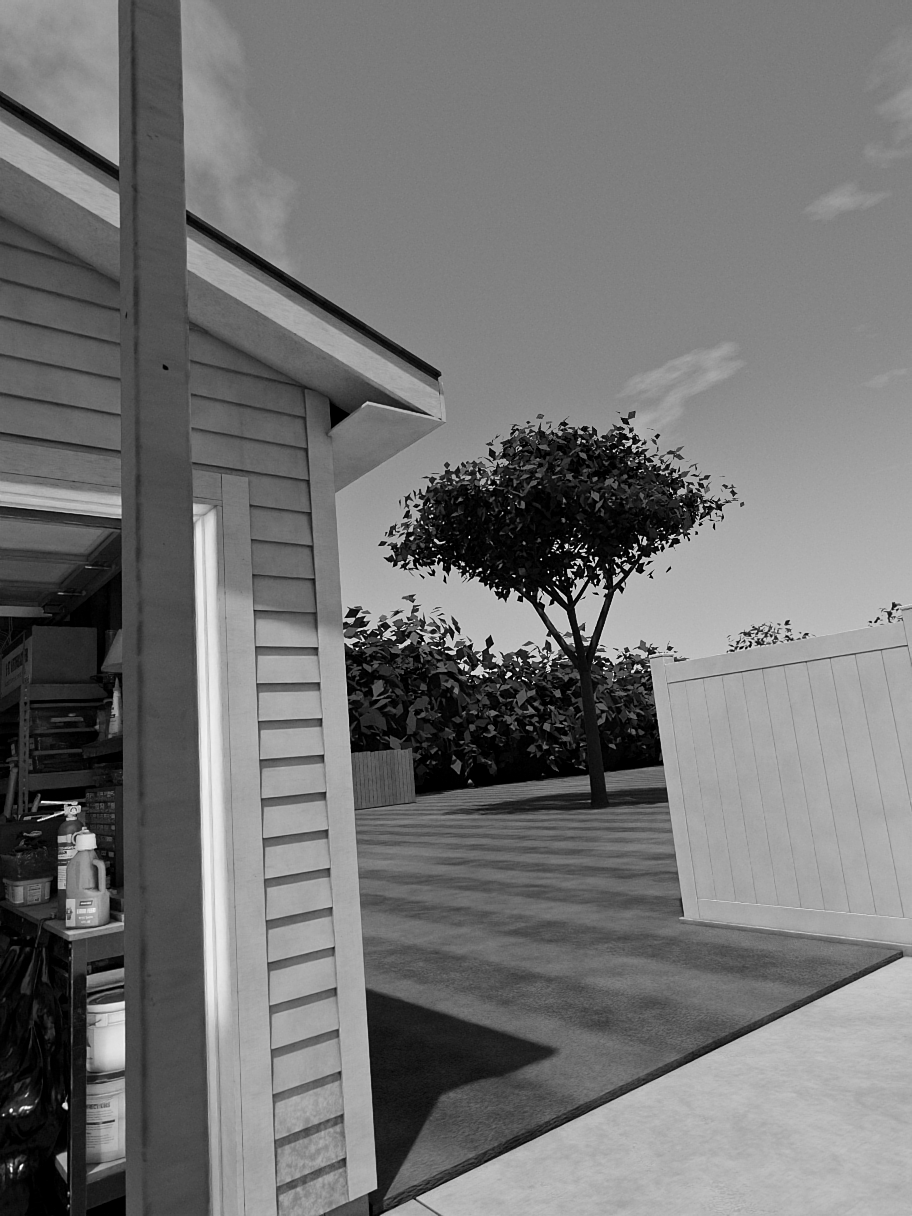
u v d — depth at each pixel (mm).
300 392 2784
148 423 418
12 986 2455
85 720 4032
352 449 2941
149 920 369
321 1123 2305
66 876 2380
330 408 3059
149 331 429
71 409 2296
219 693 2393
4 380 2195
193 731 399
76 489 2255
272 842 2389
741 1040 3447
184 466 425
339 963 2423
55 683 3944
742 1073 3111
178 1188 353
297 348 2610
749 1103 2854
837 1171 2368
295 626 2581
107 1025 2316
